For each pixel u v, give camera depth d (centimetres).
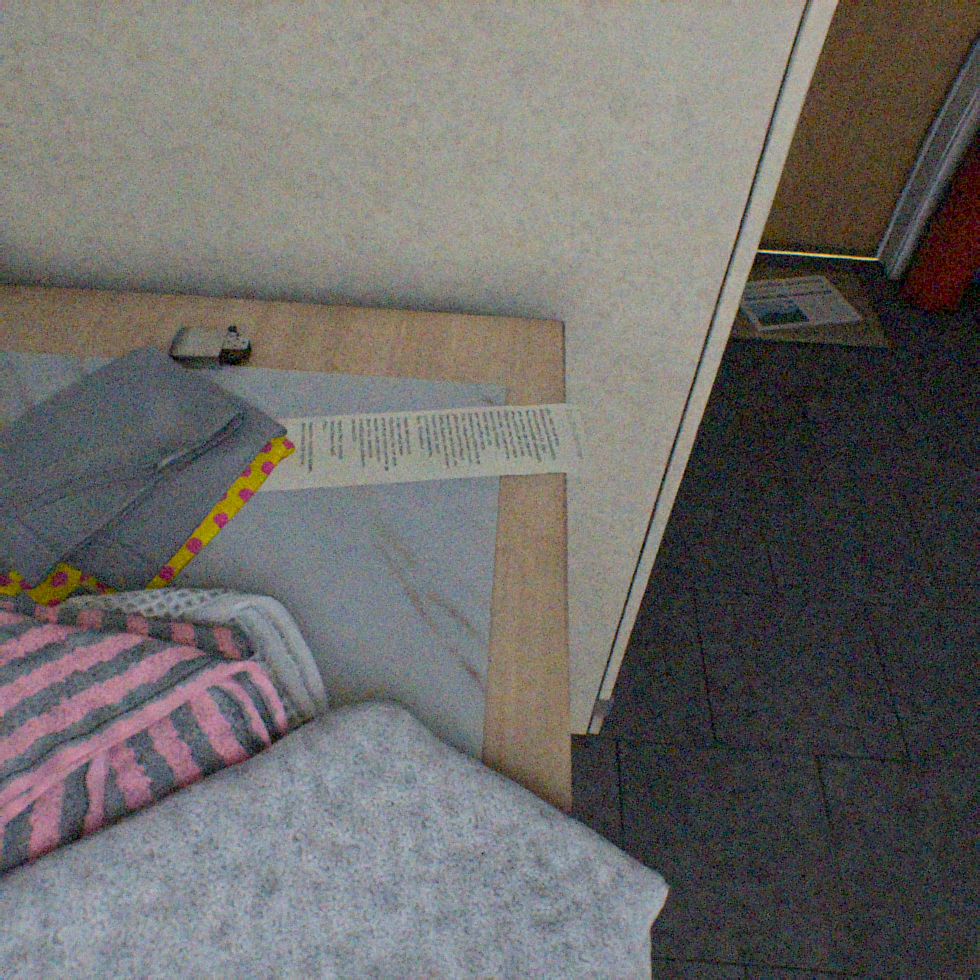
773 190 54.5
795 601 142.0
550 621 42.3
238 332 58.6
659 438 71.9
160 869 26.7
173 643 31.7
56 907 25.4
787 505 157.6
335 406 53.3
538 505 47.9
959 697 129.8
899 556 149.5
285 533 45.8
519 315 63.3
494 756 37.2
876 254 219.8
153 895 26.3
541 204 56.4
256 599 37.0
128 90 52.6
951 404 179.6
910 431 173.1
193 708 31.5
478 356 57.5
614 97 50.7
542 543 45.9
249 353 56.8
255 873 27.7
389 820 30.6
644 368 66.2
